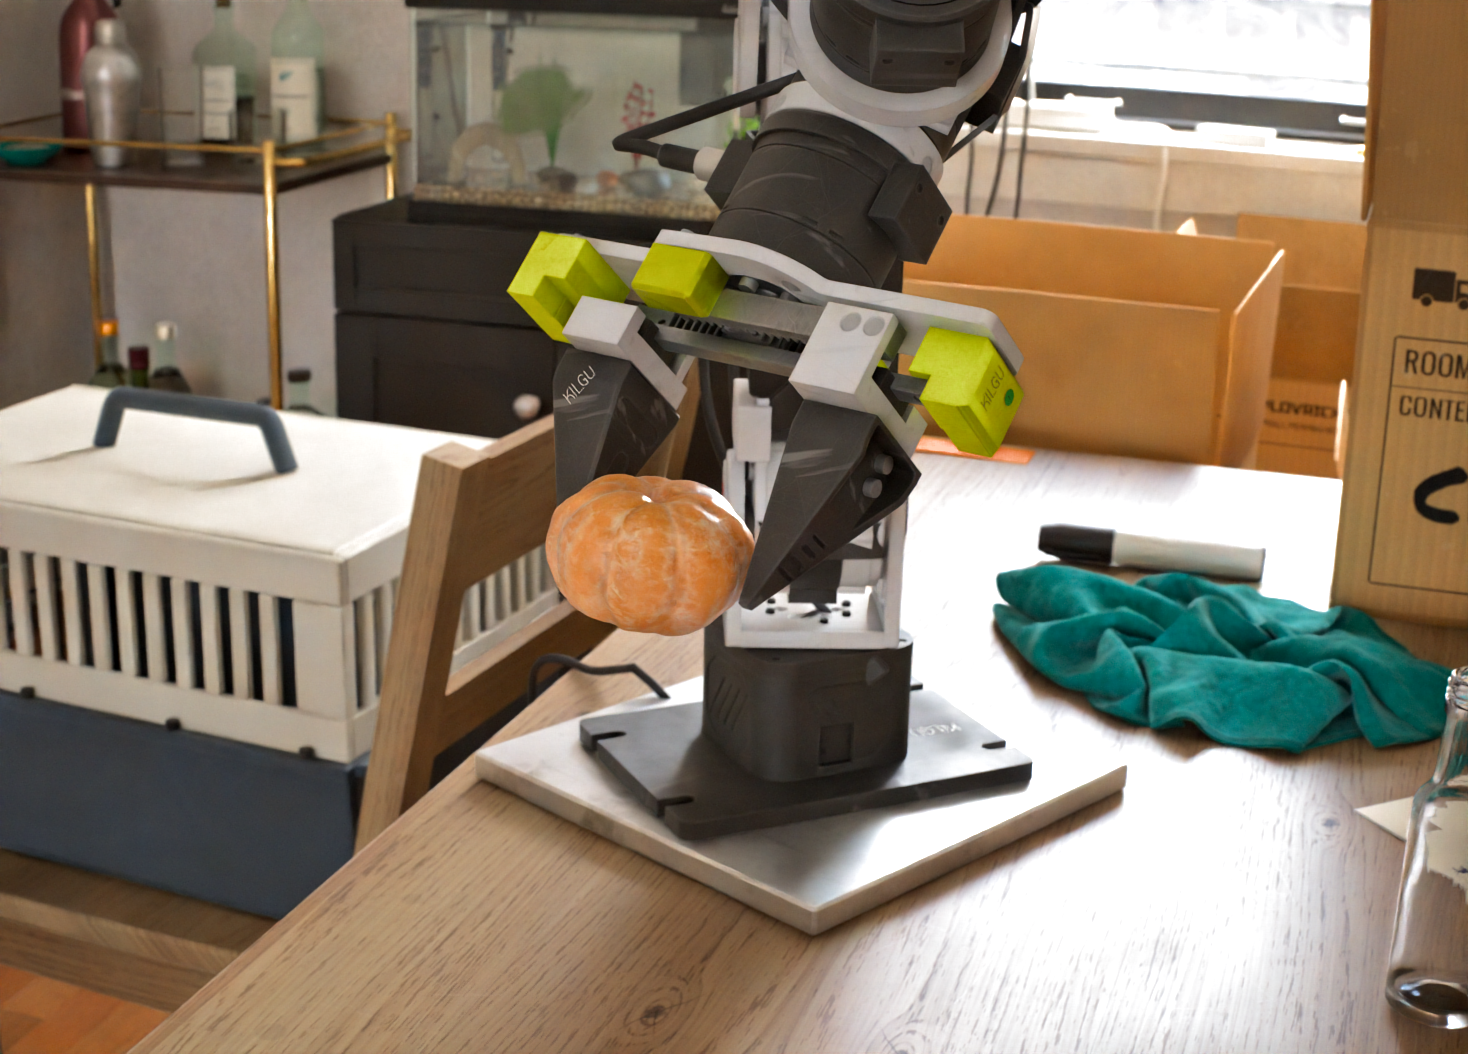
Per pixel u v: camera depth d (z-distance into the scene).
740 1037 0.805
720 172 0.675
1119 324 1.682
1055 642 1.171
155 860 1.531
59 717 1.514
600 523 0.609
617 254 0.676
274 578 1.417
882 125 0.644
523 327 2.867
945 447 1.616
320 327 3.432
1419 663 1.126
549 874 0.932
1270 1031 0.811
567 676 1.158
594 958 0.861
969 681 1.162
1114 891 0.925
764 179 0.644
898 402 0.621
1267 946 0.877
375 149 3.082
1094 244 2.028
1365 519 1.255
